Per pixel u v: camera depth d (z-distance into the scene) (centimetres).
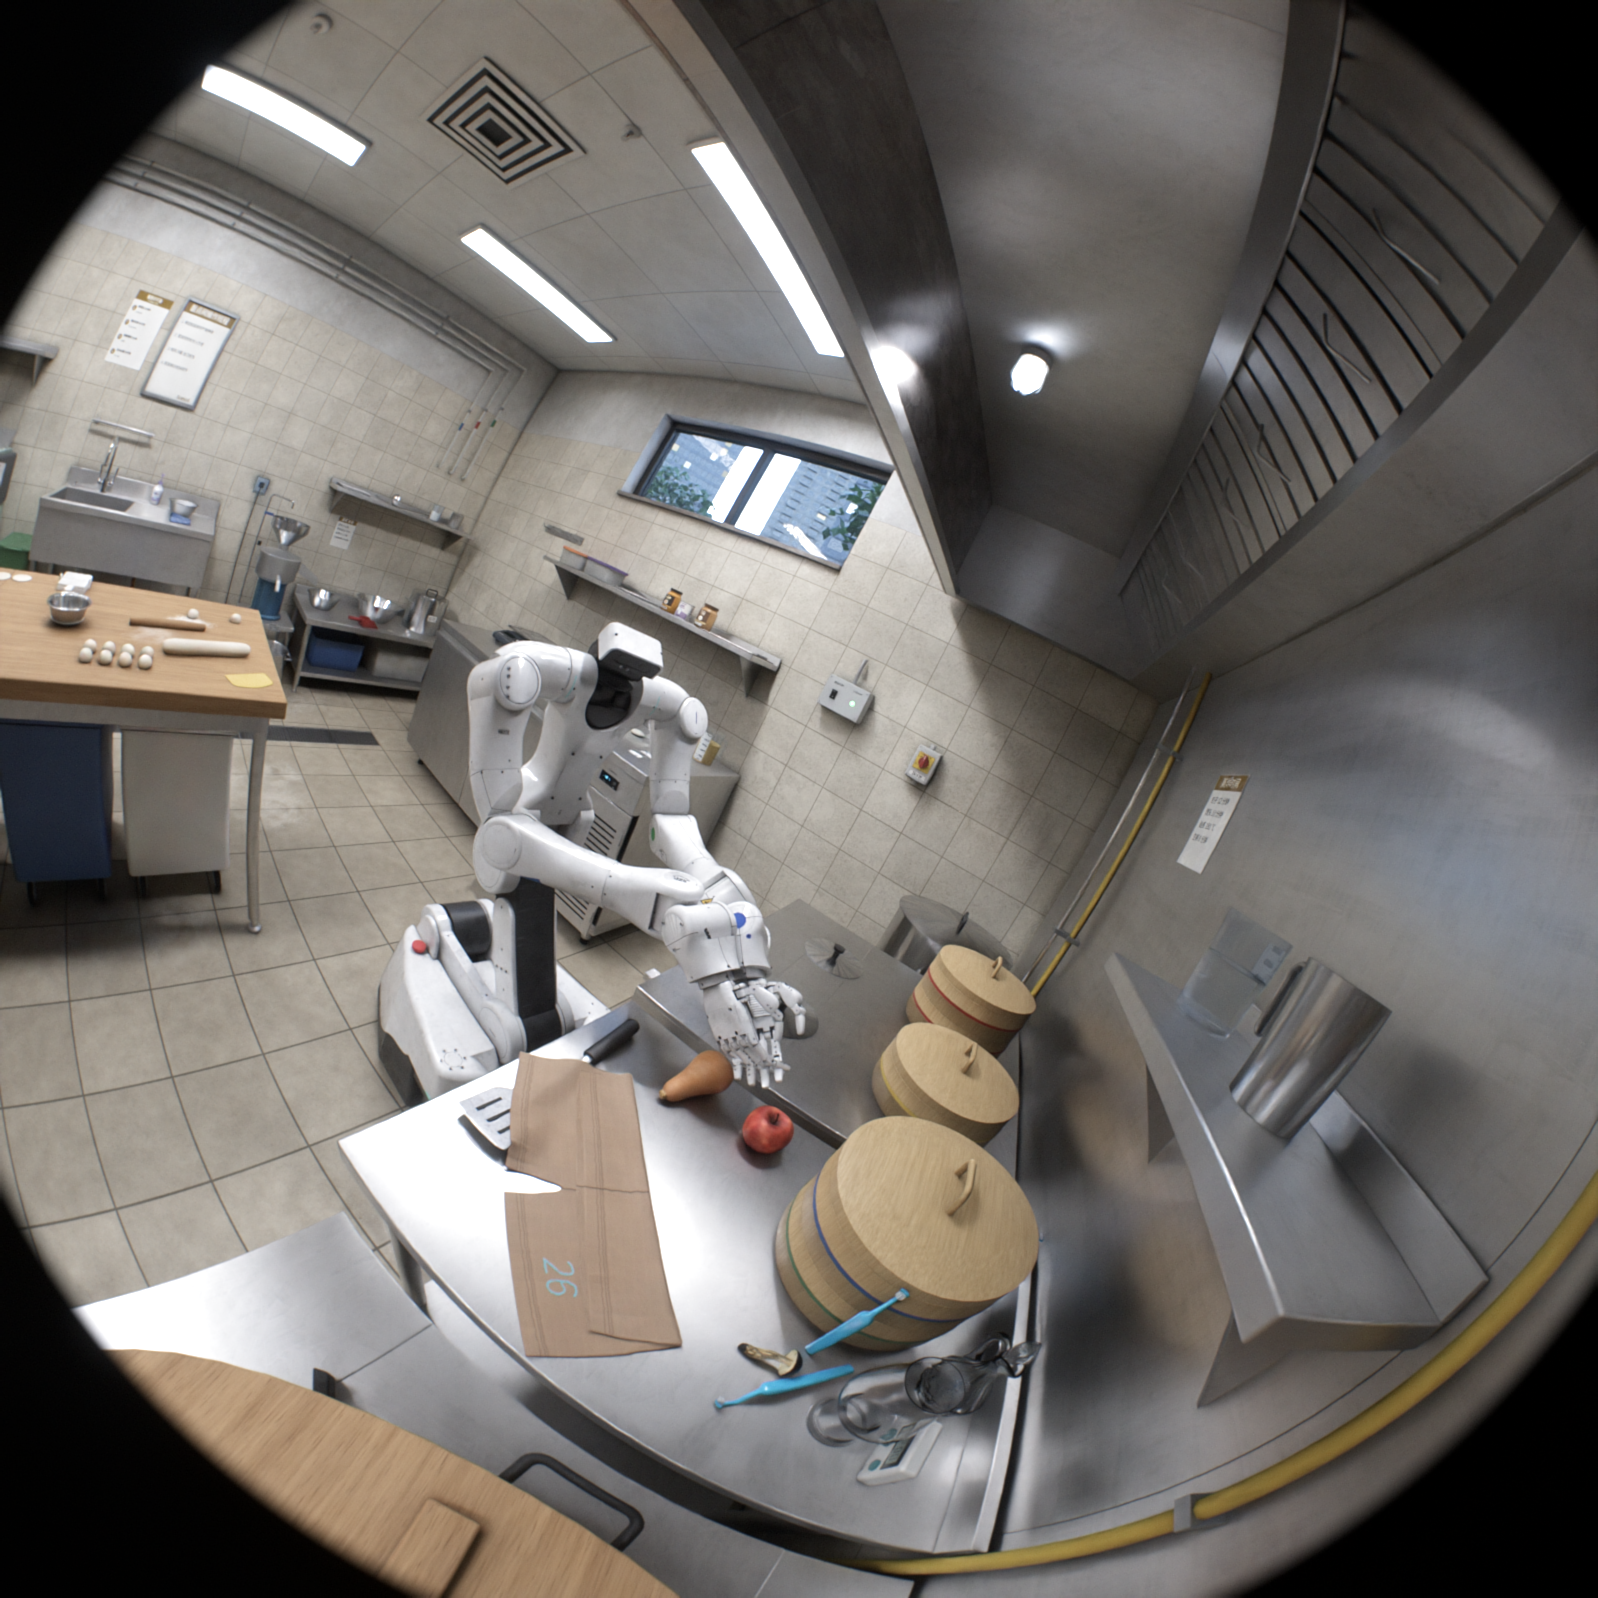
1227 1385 11.1
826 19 20.4
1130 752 189.9
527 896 101.5
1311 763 58.7
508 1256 30.9
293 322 124.0
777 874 238.9
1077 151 39.9
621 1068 65.6
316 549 226.8
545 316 224.9
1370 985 29.2
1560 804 12.2
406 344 200.7
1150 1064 33.0
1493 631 23.1
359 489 233.1
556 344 265.3
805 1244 42.5
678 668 259.3
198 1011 60.5
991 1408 26.2
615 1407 20.0
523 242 145.2
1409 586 40.8
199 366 85.3
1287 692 75.4
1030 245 68.0
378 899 148.4
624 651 89.5
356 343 170.5
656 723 115.6
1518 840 16.4
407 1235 26.1
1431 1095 15.6
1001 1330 38.7
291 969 97.2
